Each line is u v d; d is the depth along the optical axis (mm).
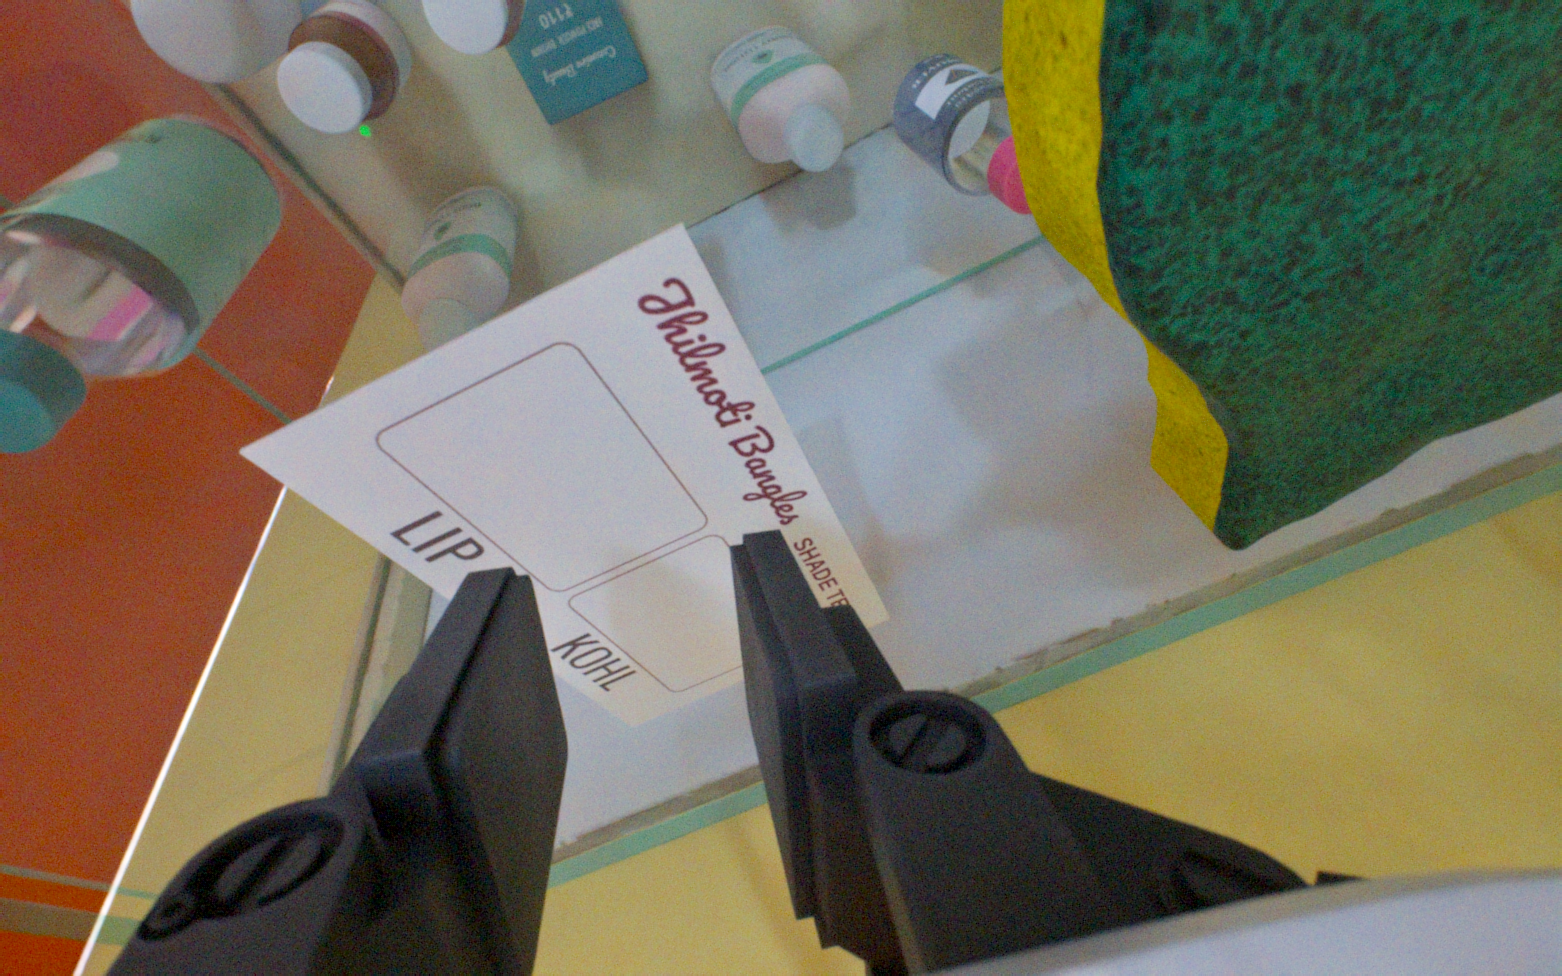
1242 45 59
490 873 60
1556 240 87
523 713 78
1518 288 92
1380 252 79
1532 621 181
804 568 142
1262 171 69
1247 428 101
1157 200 68
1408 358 100
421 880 52
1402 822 166
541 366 97
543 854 78
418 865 53
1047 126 74
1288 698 191
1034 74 72
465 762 57
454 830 58
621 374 100
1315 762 179
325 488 103
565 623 137
